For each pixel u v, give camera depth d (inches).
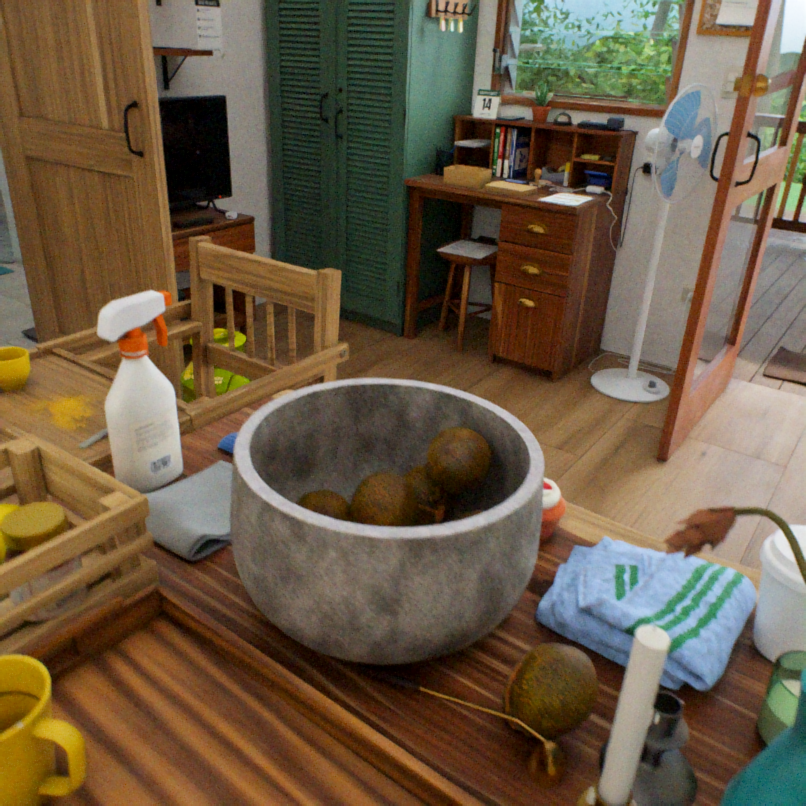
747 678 28.43
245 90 135.45
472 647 29.26
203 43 125.29
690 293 125.67
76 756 20.57
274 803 22.65
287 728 25.11
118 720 25.10
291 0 127.74
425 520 32.60
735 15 108.61
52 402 47.62
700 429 111.68
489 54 132.84
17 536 26.93
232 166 138.06
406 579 24.27
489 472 33.65
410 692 27.12
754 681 28.31
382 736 23.69
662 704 23.71
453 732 25.63
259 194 145.60
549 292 118.73
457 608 25.35
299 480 34.40
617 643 27.94
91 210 98.10
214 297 137.88
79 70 89.63
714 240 88.09
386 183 129.75
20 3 91.78
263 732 24.92
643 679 17.88
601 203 117.91
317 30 127.15
